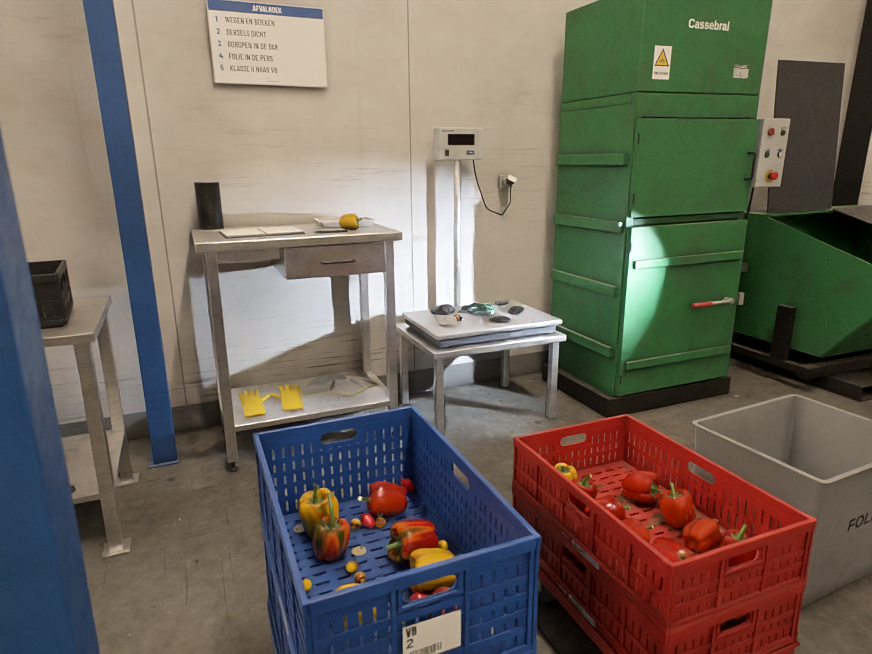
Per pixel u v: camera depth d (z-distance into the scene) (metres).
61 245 2.461
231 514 2.166
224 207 2.664
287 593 1.078
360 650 0.917
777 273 3.338
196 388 2.807
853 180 4.007
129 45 2.387
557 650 1.559
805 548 1.311
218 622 1.666
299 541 1.359
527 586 1.024
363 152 2.843
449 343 2.611
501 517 1.109
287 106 2.664
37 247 2.431
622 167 2.682
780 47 3.668
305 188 2.779
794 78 3.265
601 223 2.818
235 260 2.264
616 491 1.687
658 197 2.707
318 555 1.278
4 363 0.460
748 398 3.152
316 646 0.881
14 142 2.321
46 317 1.808
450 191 3.063
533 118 3.144
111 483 1.913
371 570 1.265
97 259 2.523
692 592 1.200
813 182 3.450
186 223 2.620
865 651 1.560
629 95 2.595
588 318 3.032
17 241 0.500
